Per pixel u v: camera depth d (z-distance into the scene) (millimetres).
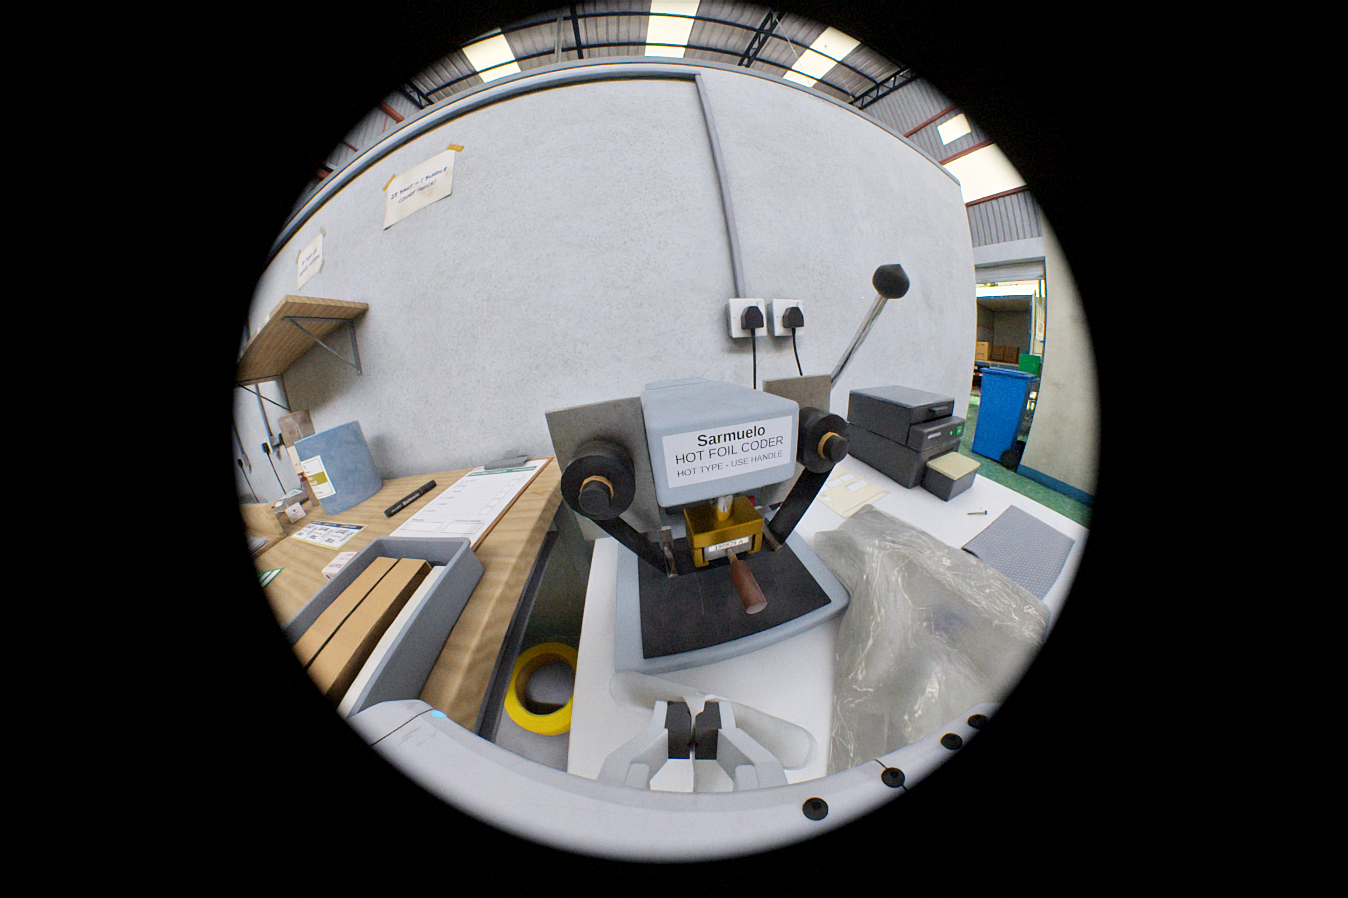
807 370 573
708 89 297
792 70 2114
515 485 376
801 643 173
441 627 113
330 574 116
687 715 54
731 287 489
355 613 83
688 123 339
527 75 210
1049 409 613
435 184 288
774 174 404
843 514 338
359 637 67
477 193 329
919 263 513
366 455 365
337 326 315
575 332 475
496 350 457
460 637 119
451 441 496
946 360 652
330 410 383
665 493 170
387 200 259
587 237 416
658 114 323
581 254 426
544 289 437
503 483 387
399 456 477
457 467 517
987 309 3363
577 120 304
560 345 478
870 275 513
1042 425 684
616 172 372
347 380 379
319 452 239
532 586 346
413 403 449
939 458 320
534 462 473
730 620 192
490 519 279
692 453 163
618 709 135
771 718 68
